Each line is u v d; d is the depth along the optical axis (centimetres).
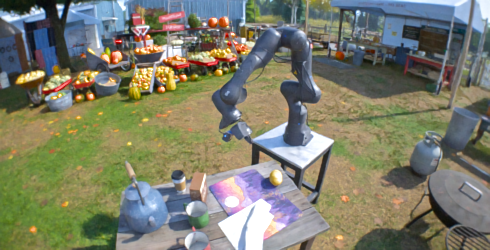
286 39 96.8
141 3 1324.5
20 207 124.6
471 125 194.2
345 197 163.1
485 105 381.1
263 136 140.4
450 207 88.2
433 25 634.8
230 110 105.5
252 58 94.9
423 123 286.7
